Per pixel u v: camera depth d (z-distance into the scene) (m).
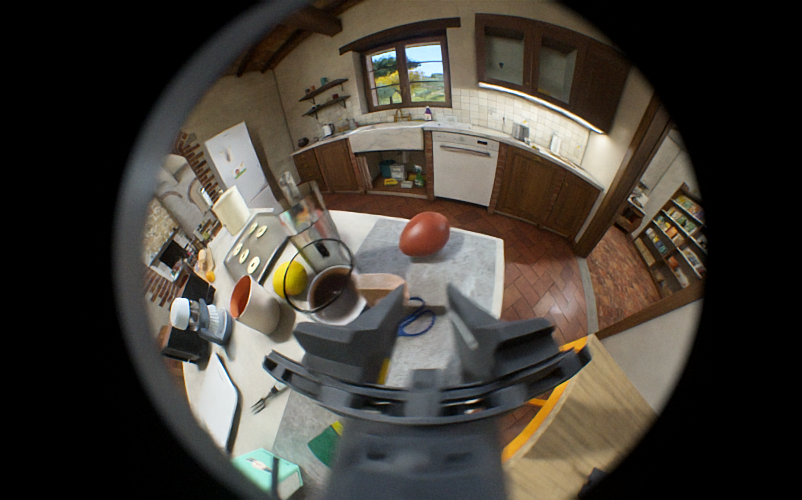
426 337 0.184
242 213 0.419
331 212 0.357
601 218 0.702
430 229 0.213
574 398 0.065
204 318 0.100
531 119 0.899
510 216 1.601
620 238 1.192
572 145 0.797
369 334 0.063
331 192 2.165
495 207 1.553
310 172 1.917
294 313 0.209
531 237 1.416
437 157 1.356
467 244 0.264
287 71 0.682
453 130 1.055
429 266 0.245
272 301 0.193
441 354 0.168
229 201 0.326
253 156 1.078
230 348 0.141
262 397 0.100
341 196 2.135
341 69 0.870
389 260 0.257
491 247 0.256
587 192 0.767
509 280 1.167
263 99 0.850
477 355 0.060
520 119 0.980
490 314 0.074
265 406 0.091
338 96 1.212
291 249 0.298
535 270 1.181
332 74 0.927
